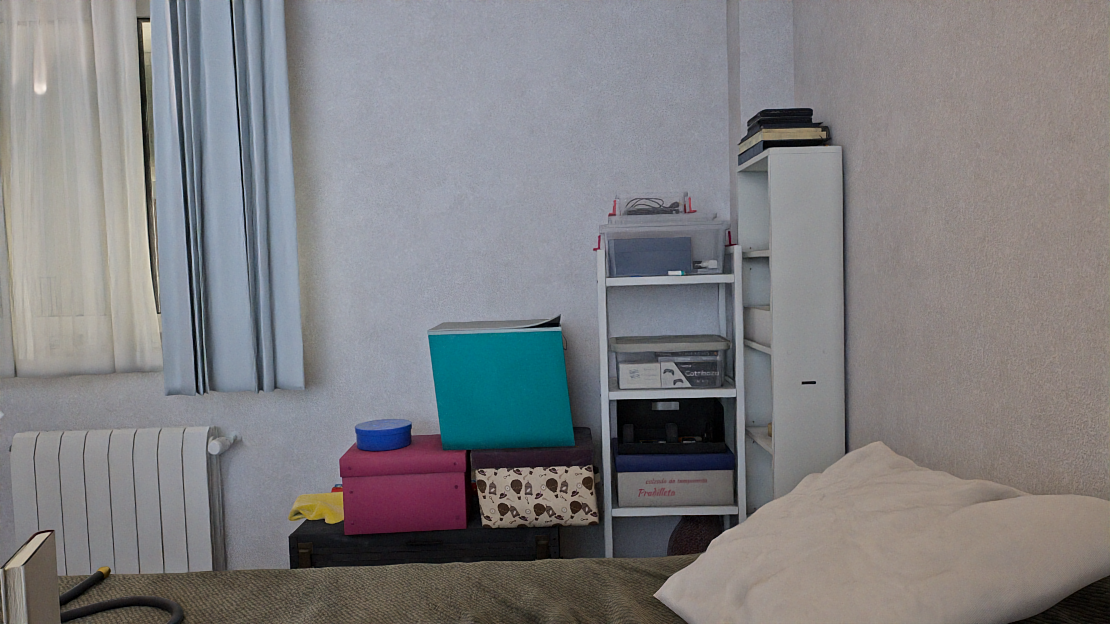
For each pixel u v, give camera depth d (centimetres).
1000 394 129.3
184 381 229.0
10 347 235.7
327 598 133.9
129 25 232.9
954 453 145.0
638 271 227.8
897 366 168.3
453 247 251.7
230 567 256.7
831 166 192.9
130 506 243.0
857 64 185.1
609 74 249.2
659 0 248.1
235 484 255.1
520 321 236.3
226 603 133.2
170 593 138.0
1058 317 113.7
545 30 248.2
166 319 228.3
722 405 227.5
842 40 194.1
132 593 138.5
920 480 106.5
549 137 250.1
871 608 89.8
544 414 211.5
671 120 250.3
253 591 137.8
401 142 249.6
